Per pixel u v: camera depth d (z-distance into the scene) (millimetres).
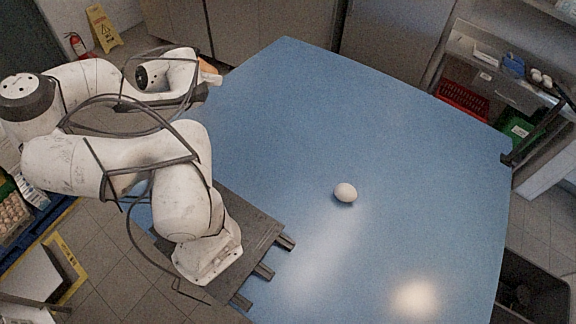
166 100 603
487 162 999
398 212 856
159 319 1300
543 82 1381
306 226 822
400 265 750
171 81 633
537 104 1360
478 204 877
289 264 750
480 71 1489
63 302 1277
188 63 630
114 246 1529
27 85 320
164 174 421
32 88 326
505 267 1047
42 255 1347
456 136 1079
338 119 1100
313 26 1636
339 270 742
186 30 2413
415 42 1432
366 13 1484
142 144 421
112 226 1609
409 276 729
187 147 435
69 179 351
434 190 910
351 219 839
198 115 1091
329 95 1189
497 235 802
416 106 1180
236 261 714
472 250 772
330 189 902
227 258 708
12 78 311
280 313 667
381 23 1476
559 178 1523
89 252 1487
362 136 1050
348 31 1650
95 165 367
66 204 1657
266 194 884
